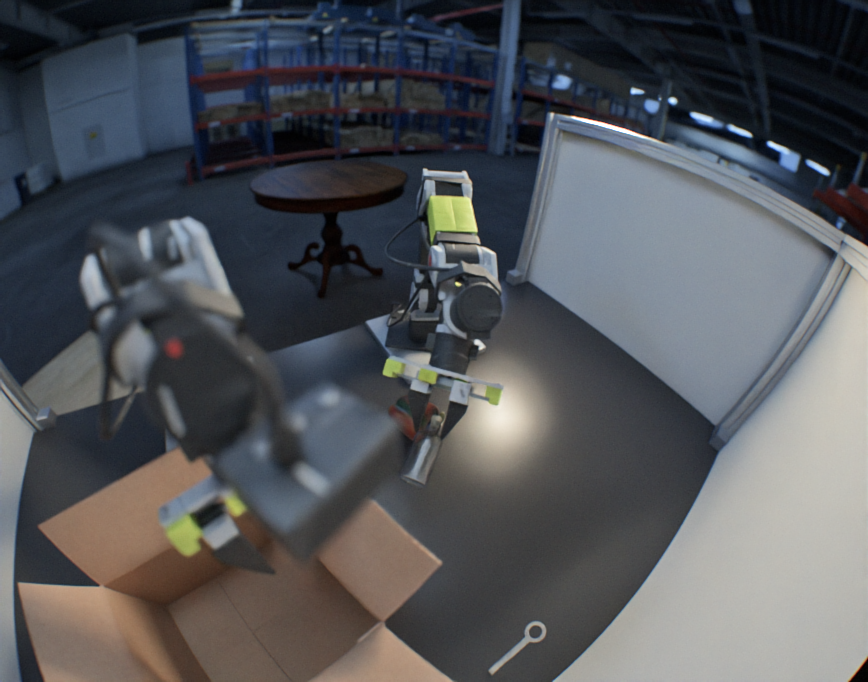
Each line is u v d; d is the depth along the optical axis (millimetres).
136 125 8152
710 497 362
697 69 7425
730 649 72
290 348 759
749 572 130
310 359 734
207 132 7603
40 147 6880
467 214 494
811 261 309
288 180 1934
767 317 420
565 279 936
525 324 878
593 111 8893
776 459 230
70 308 1906
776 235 372
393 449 131
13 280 2214
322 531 100
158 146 9981
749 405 453
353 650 193
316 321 1994
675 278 619
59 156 6879
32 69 5067
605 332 845
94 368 1325
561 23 9447
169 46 8018
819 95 3541
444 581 368
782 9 1831
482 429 600
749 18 2305
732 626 92
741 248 453
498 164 6786
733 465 364
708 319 557
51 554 251
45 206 5000
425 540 422
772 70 3888
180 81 9065
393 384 688
